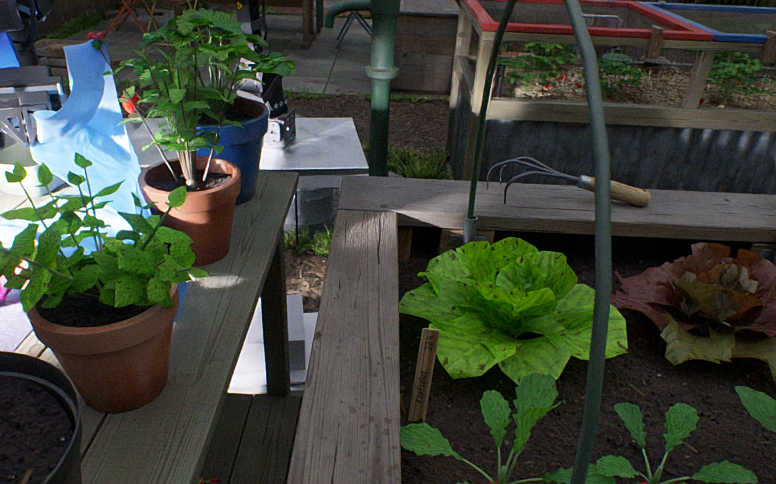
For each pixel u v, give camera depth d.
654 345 0.864
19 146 1.008
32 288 0.471
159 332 0.546
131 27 6.181
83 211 0.563
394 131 3.724
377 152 2.649
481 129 0.878
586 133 2.278
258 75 1.219
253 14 1.180
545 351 0.761
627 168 2.359
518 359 0.755
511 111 2.218
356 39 6.138
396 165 2.975
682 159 2.318
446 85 4.411
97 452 0.534
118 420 0.567
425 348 0.688
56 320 0.530
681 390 0.775
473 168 0.917
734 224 0.984
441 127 3.840
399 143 3.547
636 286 0.924
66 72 4.492
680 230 0.985
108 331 0.499
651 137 2.278
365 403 0.601
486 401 0.649
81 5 6.170
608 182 0.372
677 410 0.655
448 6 4.431
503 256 0.827
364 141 3.382
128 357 0.530
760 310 0.801
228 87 4.421
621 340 0.791
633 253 1.101
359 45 5.887
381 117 2.569
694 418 0.643
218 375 0.626
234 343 0.672
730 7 2.718
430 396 0.765
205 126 0.865
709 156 2.325
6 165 0.924
